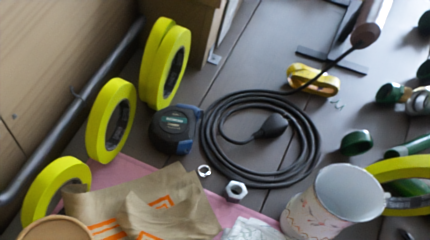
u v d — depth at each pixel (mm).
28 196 326
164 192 452
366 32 381
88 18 406
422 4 587
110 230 422
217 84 528
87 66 457
